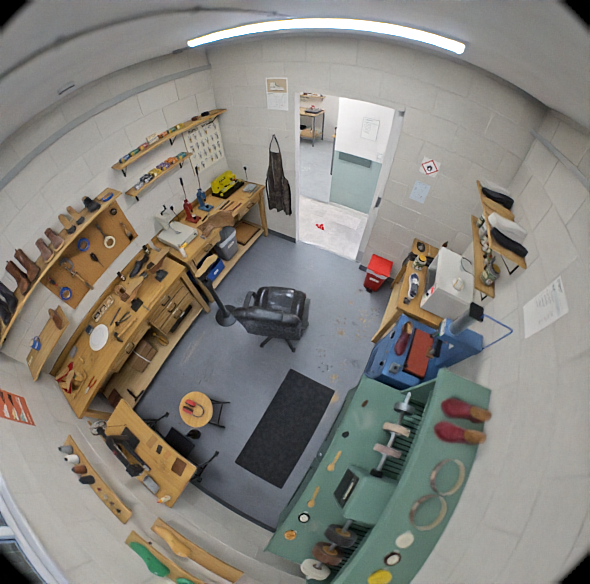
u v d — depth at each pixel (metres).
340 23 0.500
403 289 1.856
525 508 0.242
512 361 0.775
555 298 0.587
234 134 2.239
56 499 0.364
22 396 0.725
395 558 0.440
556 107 0.408
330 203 3.826
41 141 0.681
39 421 0.728
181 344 2.516
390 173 1.822
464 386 0.864
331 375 2.339
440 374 0.906
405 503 0.607
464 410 0.753
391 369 1.464
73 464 0.711
